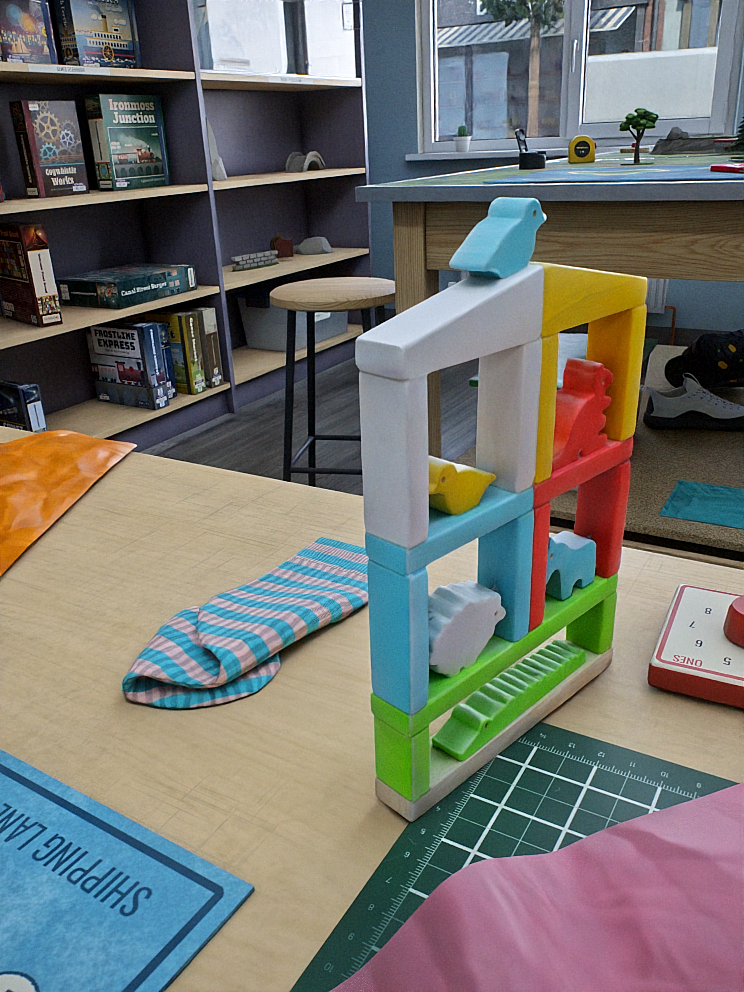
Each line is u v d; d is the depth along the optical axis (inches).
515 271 10.91
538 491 12.37
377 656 11.67
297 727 14.70
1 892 11.58
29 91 106.88
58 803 13.12
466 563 20.01
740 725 14.24
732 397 98.22
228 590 19.32
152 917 11.10
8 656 17.19
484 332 10.45
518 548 12.44
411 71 163.11
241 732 14.65
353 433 119.91
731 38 135.78
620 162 86.10
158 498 24.56
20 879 11.78
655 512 70.16
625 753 13.60
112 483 25.82
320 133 153.89
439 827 12.33
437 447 74.18
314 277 158.40
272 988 10.19
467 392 136.26
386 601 11.14
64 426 112.09
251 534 22.02
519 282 10.70
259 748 14.24
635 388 13.56
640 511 70.47
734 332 108.98
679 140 99.89
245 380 132.40
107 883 11.65
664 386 103.53
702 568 19.28
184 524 22.79
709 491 73.48
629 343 13.12
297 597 17.92
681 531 66.70
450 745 13.12
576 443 12.93
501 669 13.01
